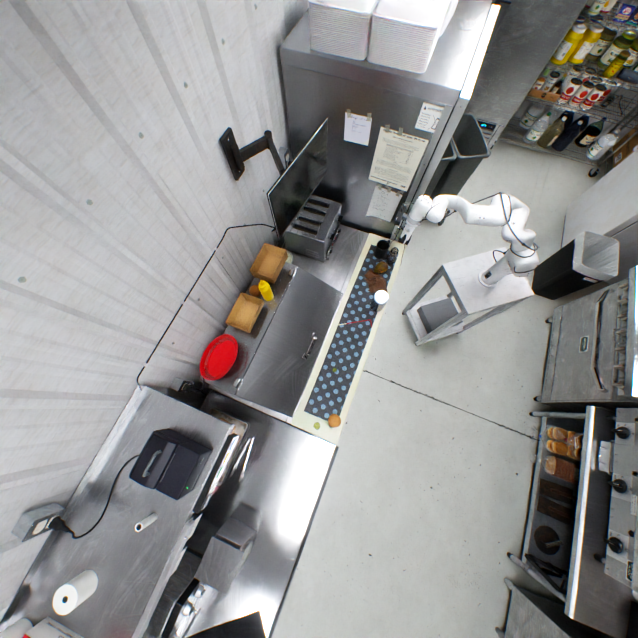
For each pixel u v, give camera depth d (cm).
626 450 147.8
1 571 74.7
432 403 231.3
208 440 96.6
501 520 203.8
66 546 86.9
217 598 119.2
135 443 96.6
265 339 140.9
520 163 316.1
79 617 81.0
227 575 105.0
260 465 135.9
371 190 149.2
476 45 101.7
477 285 165.6
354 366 150.6
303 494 131.6
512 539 199.8
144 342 95.1
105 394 88.9
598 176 308.9
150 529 88.2
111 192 66.6
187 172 87.1
